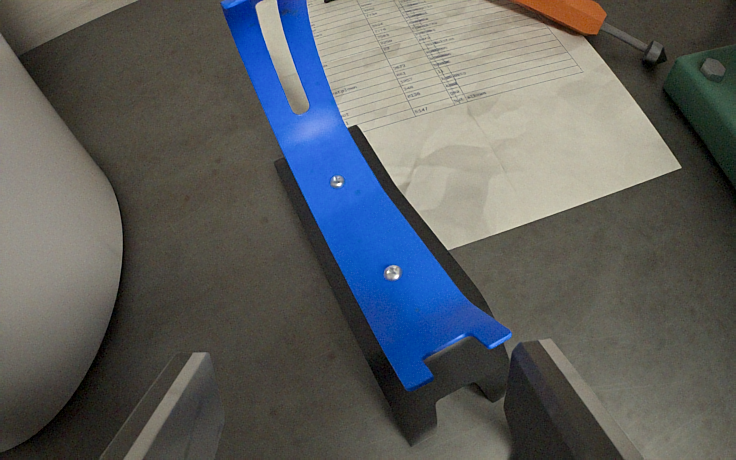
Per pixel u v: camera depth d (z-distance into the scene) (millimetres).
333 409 196
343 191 223
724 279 199
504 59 278
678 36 278
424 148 252
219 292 227
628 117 249
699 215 216
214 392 96
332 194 223
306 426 193
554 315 204
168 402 75
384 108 268
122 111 296
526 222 226
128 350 217
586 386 75
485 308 165
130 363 214
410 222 203
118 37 339
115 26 348
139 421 69
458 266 179
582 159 239
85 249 201
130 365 213
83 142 288
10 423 174
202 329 219
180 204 254
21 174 156
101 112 299
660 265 207
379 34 299
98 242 215
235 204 249
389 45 293
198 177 261
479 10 302
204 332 218
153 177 265
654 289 202
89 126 294
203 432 87
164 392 79
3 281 147
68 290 188
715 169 227
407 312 168
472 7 304
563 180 234
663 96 254
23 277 158
